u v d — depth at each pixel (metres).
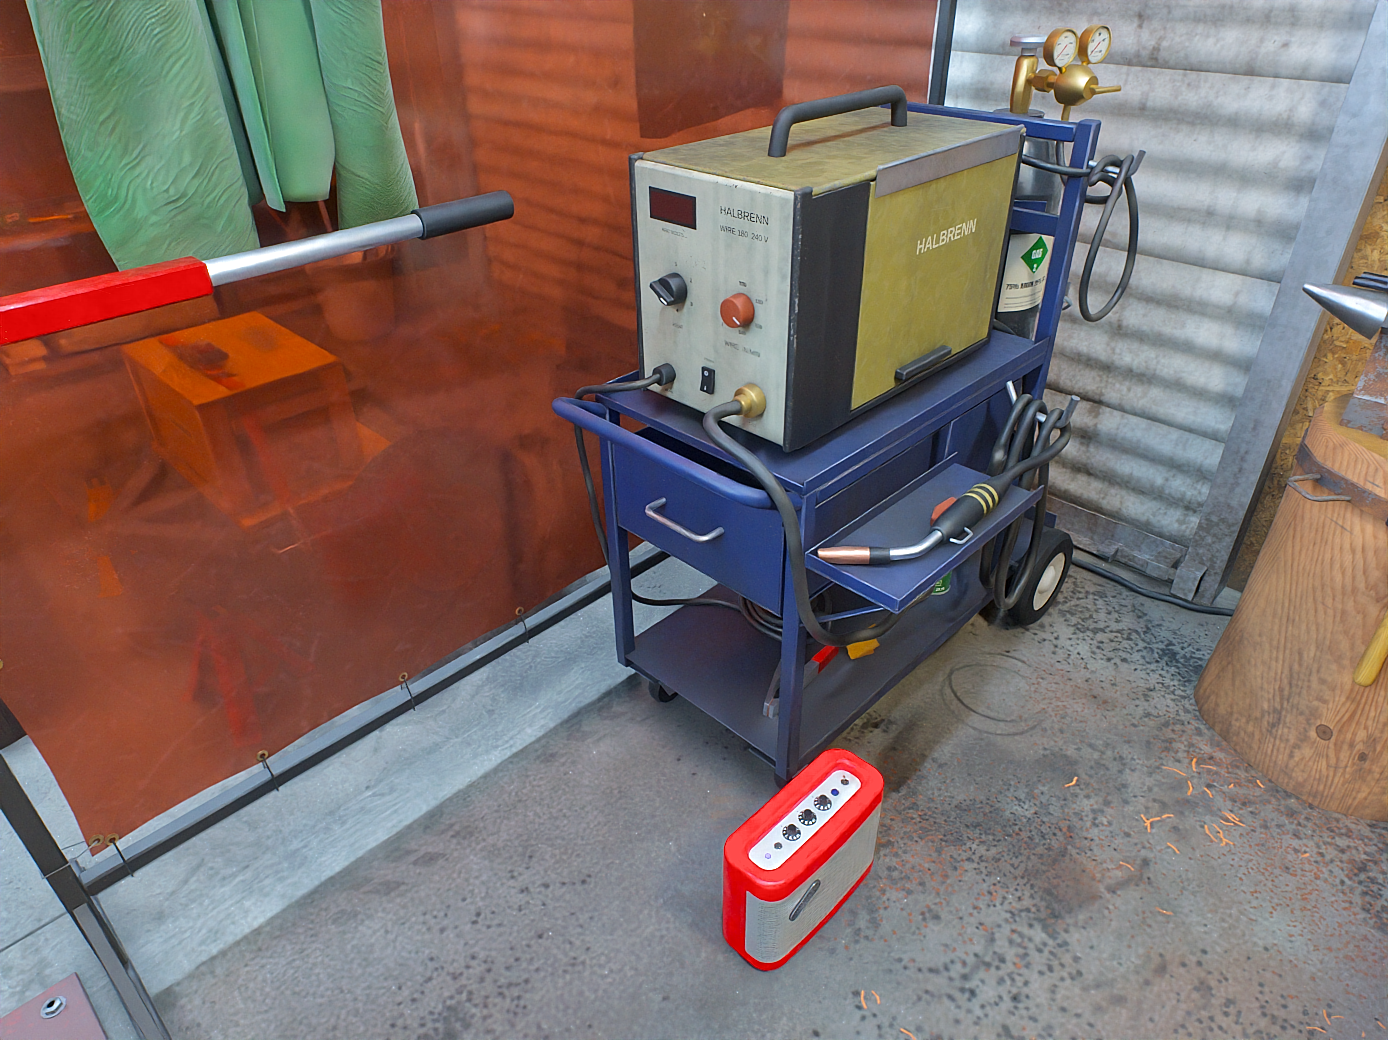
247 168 0.880
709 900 1.298
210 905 1.299
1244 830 1.389
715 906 1.290
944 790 1.458
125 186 0.810
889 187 1.048
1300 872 1.327
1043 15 1.670
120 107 0.784
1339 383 1.603
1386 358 1.273
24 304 0.766
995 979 1.197
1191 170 1.600
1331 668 1.343
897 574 1.107
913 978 1.199
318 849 1.377
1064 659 1.714
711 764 1.508
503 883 1.324
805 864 1.134
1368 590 1.267
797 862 1.134
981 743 1.541
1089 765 1.498
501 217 1.067
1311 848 1.361
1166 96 1.574
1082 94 1.344
